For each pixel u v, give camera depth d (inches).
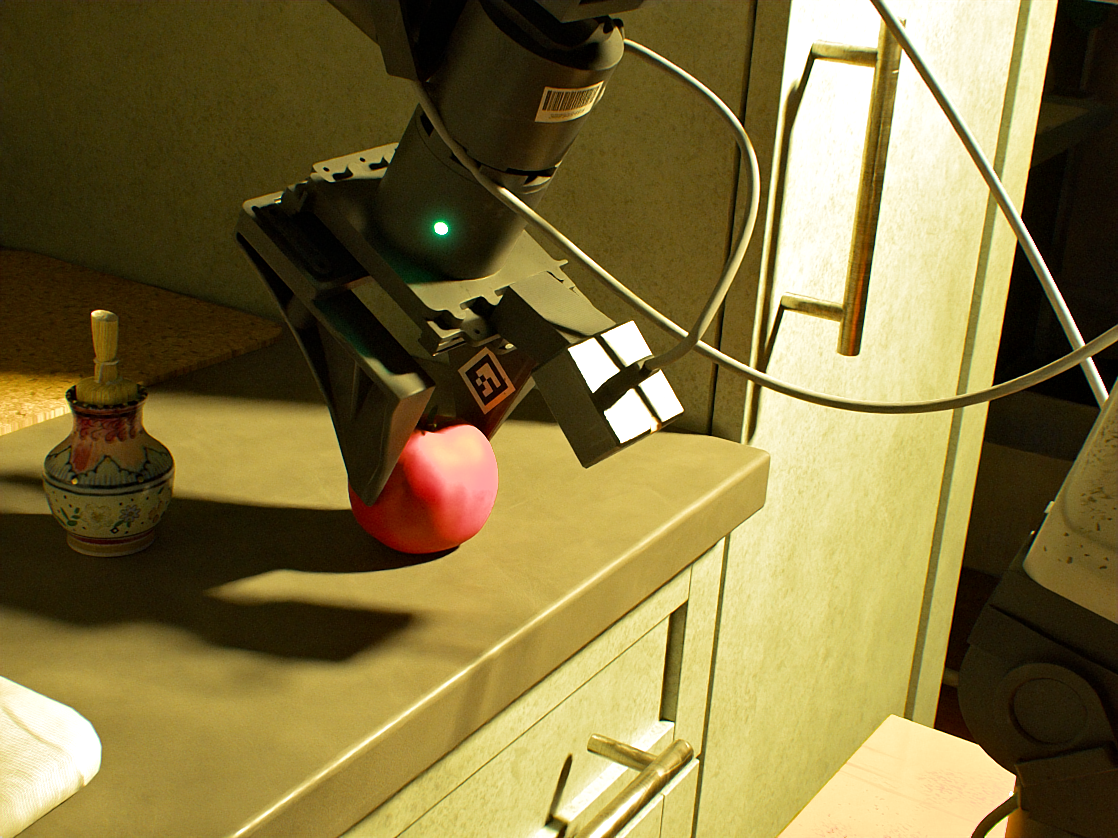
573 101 22.44
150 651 23.54
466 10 22.41
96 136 39.92
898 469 44.74
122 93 39.09
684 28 31.19
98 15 38.80
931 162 40.73
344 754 21.43
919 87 38.53
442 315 24.02
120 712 21.98
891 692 49.94
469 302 24.40
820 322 36.46
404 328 36.66
